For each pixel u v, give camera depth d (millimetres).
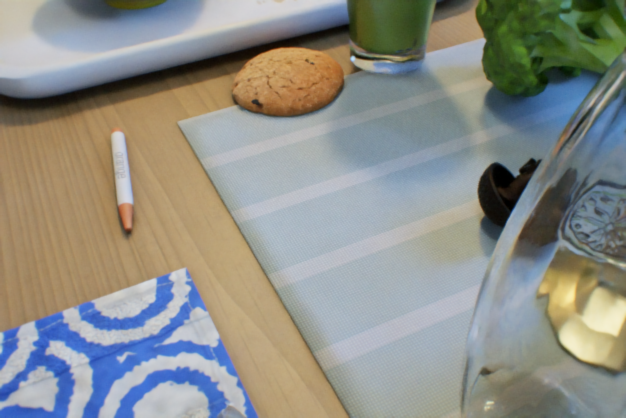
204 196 379
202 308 313
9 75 430
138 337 301
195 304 315
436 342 301
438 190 379
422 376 287
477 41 507
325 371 290
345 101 448
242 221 361
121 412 273
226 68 485
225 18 512
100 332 304
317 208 368
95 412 273
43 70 432
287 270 334
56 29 502
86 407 275
